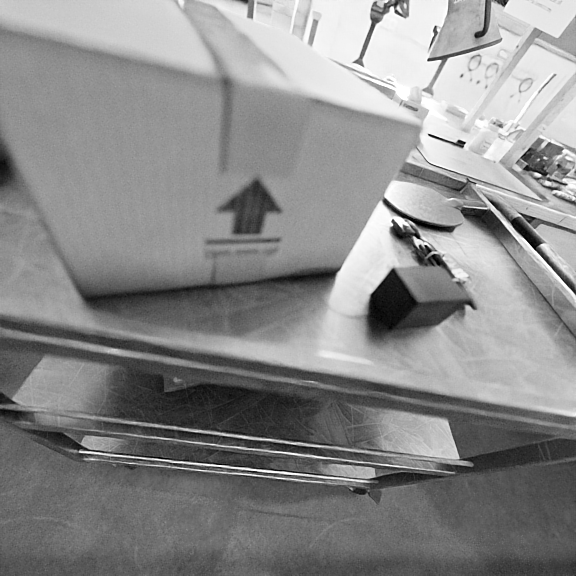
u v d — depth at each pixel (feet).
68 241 0.562
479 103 4.040
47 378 1.383
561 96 2.876
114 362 0.676
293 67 0.656
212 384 1.593
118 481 2.394
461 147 3.369
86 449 1.963
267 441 1.345
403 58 9.471
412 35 9.019
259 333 0.780
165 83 0.420
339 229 0.850
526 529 3.091
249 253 0.787
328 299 0.950
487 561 2.780
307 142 0.582
